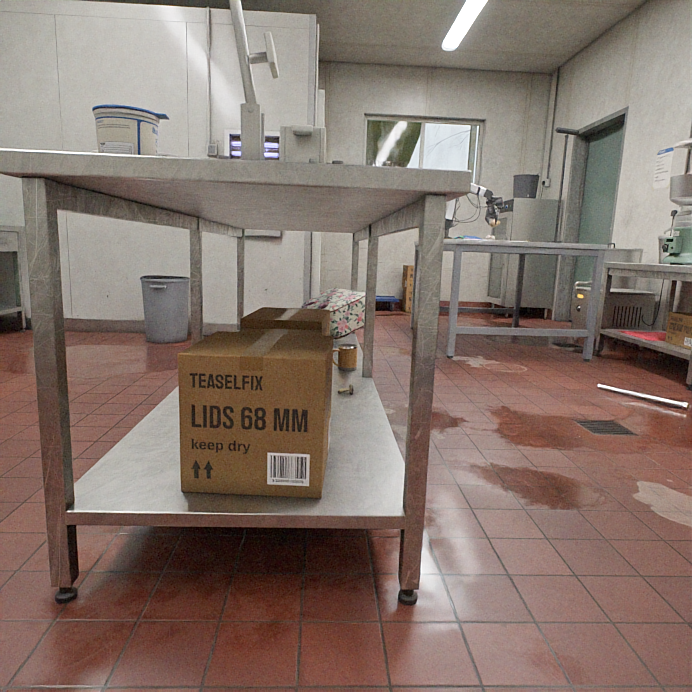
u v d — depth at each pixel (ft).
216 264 13.616
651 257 14.182
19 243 13.003
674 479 5.802
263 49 12.727
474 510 4.926
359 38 18.105
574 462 6.178
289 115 13.026
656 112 14.148
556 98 20.352
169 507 3.435
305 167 2.938
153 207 4.958
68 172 2.891
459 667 3.047
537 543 4.399
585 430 7.346
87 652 3.054
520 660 3.117
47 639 3.141
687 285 12.753
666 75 13.774
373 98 20.723
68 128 12.869
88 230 13.328
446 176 2.979
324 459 3.825
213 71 12.770
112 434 6.513
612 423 7.759
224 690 2.829
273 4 15.813
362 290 22.093
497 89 20.855
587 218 18.706
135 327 13.813
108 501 3.484
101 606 3.442
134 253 13.479
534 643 3.259
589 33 17.005
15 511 4.595
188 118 12.942
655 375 11.071
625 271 12.096
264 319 6.236
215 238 13.495
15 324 13.670
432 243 3.126
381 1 15.364
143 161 2.897
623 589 3.827
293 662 3.038
